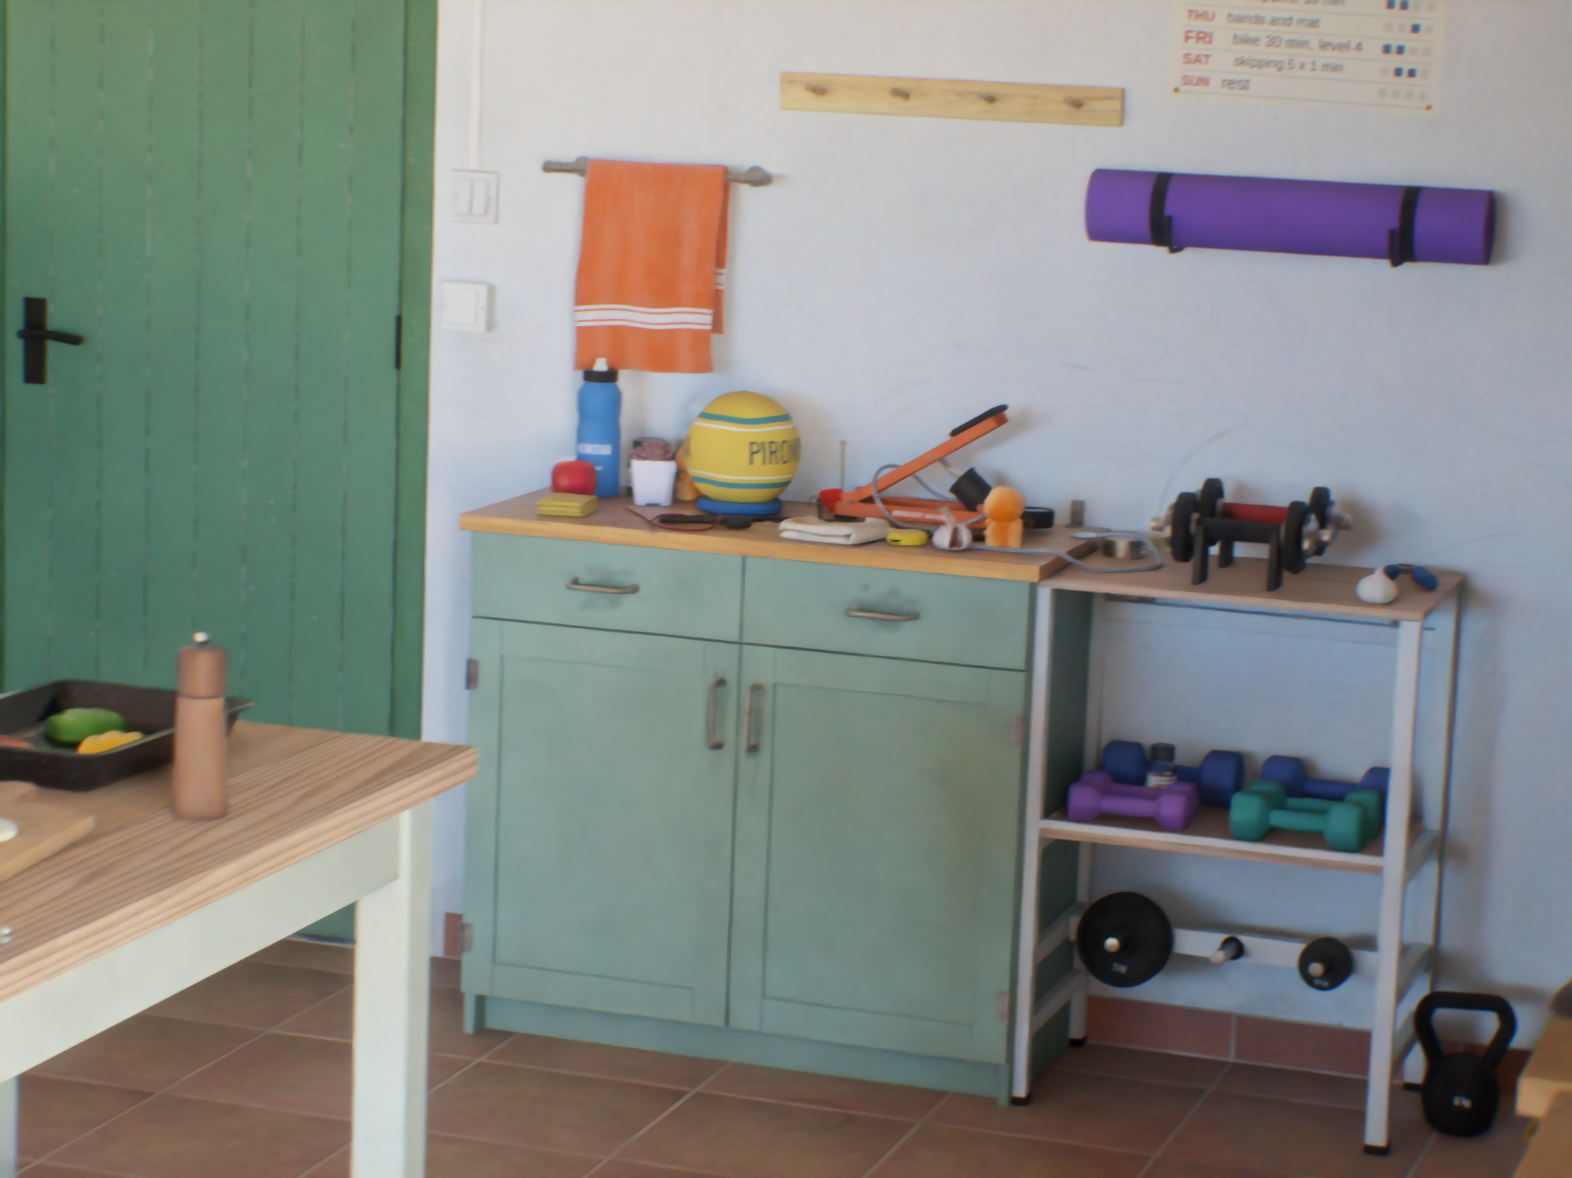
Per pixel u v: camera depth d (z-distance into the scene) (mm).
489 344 6166
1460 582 5661
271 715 6401
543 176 6091
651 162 5963
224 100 6261
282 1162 5249
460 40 6104
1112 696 5904
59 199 6390
